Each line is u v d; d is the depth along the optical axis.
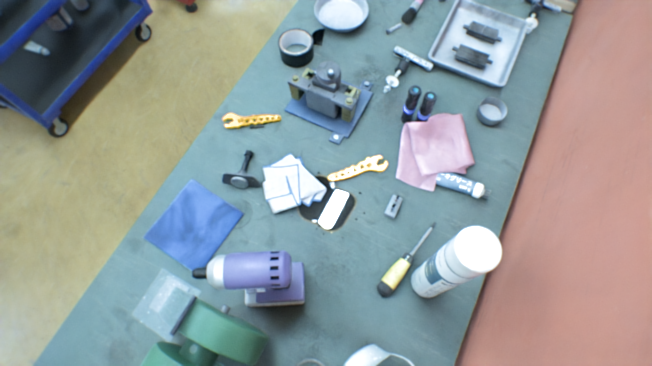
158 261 0.819
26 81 1.774
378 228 0.847
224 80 1.982
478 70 1.012
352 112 0.889
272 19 2.145
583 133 0.669
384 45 1.048
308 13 1.094
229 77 1.990
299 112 0.954
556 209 0.637
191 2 2.096
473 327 0.773
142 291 0.794
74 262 1.616
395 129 0.944
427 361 0.742
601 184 0.524
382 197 0.875
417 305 0.783
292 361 0.743
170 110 1.912
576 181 0.609
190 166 0.906
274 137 0.936
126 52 2.057
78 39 1.872
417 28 1.071
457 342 0.756
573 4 1.116
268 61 1.027
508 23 1.066
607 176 0.518
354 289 0.796
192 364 0.570
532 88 0.992
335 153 0.919
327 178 0.892
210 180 0.892
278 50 1.041
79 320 0.771
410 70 1.014
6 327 1.513
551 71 1.014
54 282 1.584
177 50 2.061
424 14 1.092
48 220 1.689
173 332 0.531
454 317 0.774
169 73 2.001
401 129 0.944
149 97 1.943
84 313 0.777
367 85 0.982
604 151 0.559
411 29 1.070
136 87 1.967
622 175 0.481
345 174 0.889
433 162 0.897
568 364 0.414
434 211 0.862
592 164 0.579
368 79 1.003
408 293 0.793
